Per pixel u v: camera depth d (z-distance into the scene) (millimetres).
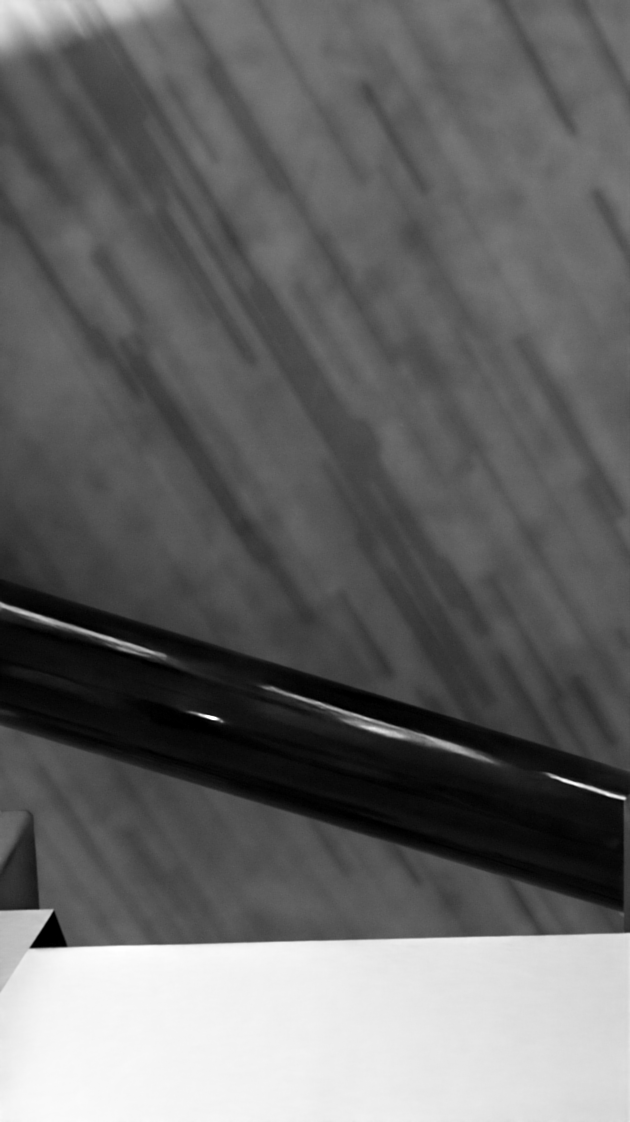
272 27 133
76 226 138
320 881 154
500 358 140
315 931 155
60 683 133
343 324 139
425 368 140
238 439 142
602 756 150
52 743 151
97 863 154
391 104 134
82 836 153
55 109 135
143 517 145
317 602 146
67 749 151
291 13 132
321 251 138
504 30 132
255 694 134
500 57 133
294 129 135
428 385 141
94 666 133
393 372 140
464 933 155
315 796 135
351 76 134
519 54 133
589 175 135
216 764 134
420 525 144
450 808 135
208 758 134
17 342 141
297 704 135
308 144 135
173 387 141
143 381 141
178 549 145
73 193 137
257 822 152
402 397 141
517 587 145
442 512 144
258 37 133
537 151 135
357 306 139
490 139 135
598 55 133
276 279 138
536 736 149
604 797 136
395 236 137
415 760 135
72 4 133
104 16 133
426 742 135
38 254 138
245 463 143
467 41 133
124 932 156
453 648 147
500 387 141
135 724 133
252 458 143
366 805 135
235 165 136
